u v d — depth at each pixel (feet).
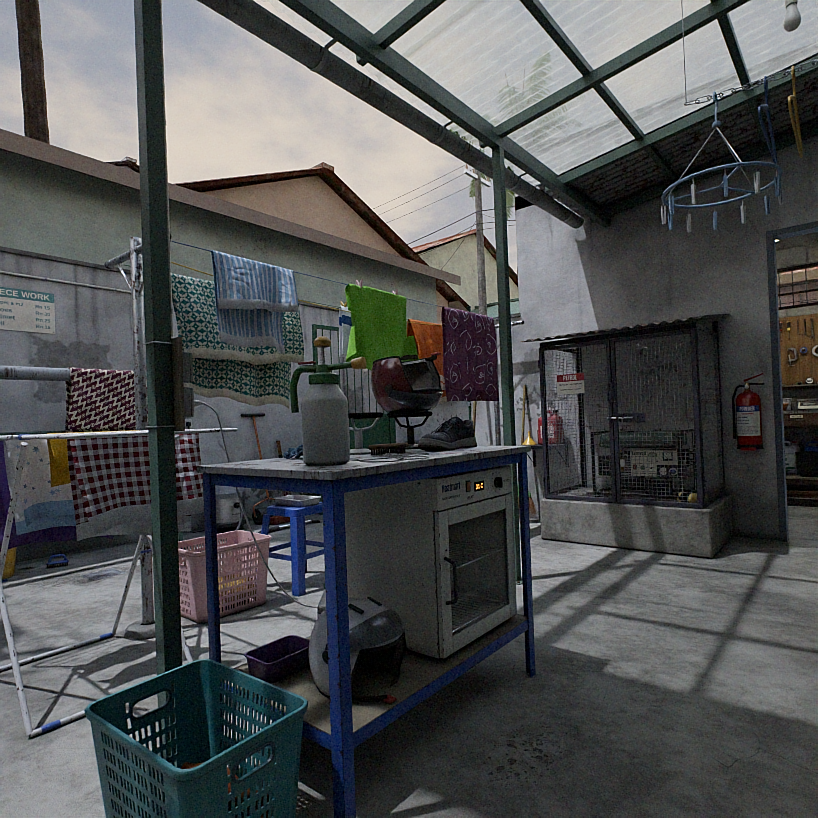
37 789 4.571
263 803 3.613
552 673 6.272
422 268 26.616
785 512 11.968
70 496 6.435
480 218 43.271
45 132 20.837
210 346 9.587
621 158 11.293
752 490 12.366
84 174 15.938
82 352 13.747
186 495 5.868
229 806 3.835
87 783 4.624
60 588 10.510
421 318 28.127
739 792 4.212
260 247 20.604
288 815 3.784
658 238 13.539
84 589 10.380
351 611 4.676
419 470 4.780
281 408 18.434
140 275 8.090
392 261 24.893
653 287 13.633
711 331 12.128
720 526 11.471
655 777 4.422
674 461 11.765
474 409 16.458
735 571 9.923
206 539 5.067
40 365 13.029
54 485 6.028
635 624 7.626
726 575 9.705
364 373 20.027
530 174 11.055
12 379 11.719
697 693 5.706
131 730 4.188
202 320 9.502
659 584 9.346
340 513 4.020
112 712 4.099
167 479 4.913
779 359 12.108
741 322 12.446
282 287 9.058
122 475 5.510
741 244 12.420
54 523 6.613
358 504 5.809
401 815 4.106
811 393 18.851
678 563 10.585
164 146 5.005
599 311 14.502
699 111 10.304
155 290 4.891
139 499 5.586
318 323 19.845
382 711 4.354
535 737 5.036
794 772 4.417
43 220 15.084
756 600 8.389
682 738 4.933
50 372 12.167
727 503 12.160
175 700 4.481
